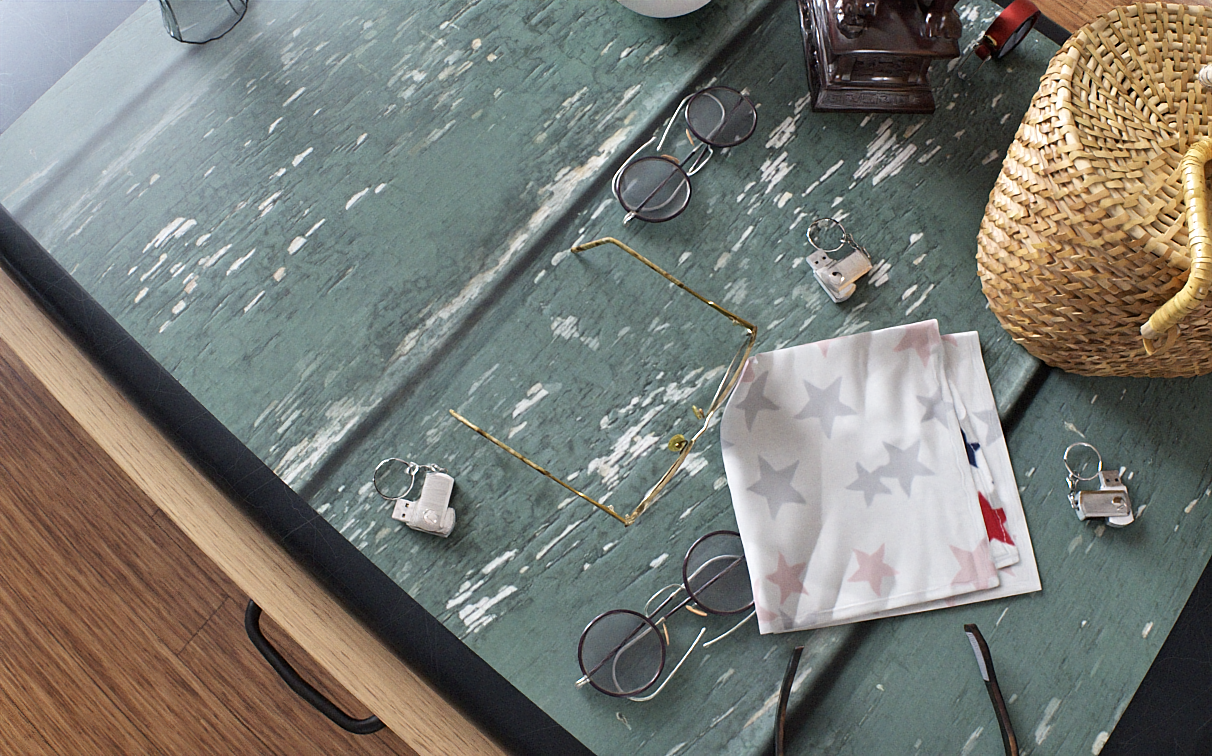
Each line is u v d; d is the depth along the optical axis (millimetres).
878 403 609
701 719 548
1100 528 588
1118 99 490
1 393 1284
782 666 559
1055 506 592
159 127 674
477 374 615
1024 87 698
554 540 582
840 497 588
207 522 647
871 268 635
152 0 714
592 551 580
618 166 667
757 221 654
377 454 597
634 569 577
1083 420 612
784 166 669
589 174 664
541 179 662
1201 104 491
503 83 688
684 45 702
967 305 637
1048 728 547
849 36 617
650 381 616
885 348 615
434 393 611
